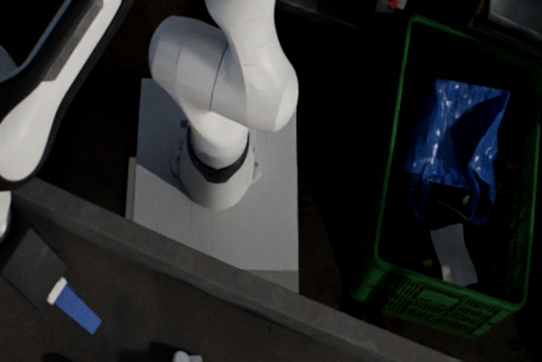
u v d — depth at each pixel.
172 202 1.445
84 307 0.947
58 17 0.710
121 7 0.745
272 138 1.513
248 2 1.028
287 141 1.515
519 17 1.736
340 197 2.078
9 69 0.722
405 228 1.802
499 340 2.001
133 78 2.115
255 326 1.215
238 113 1.135
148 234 1.168
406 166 1.855
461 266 1.804
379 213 1.740
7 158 0.683
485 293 1.800
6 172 0.690
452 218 1.859
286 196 1.478
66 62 0.710
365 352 1.175
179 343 1.190
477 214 1.924
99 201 1.990
